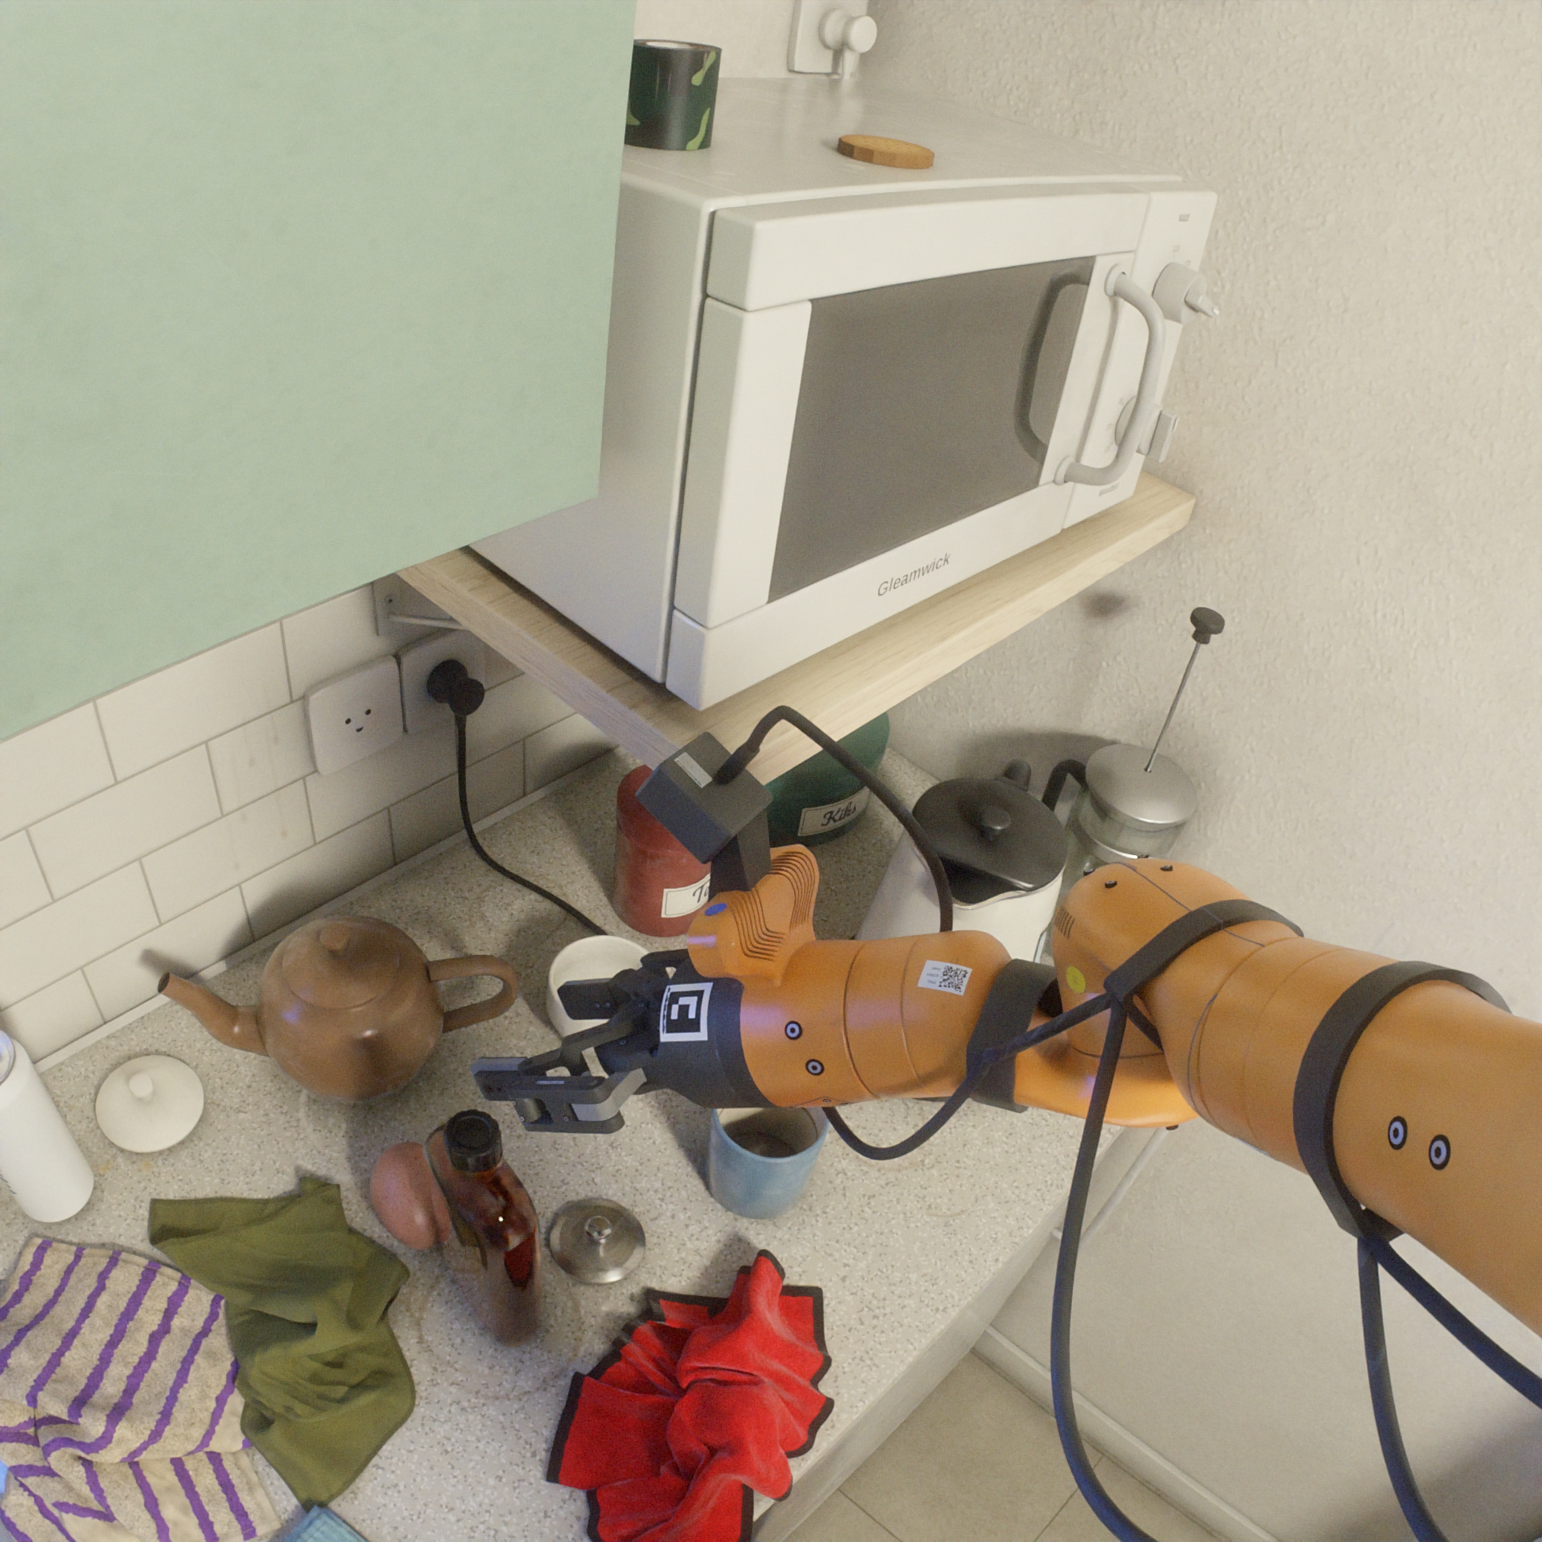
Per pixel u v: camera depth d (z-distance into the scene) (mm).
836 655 649
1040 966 470
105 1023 856
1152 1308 1321
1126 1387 1421
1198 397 854
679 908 997
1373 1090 258
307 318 368
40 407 311
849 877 1101
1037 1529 1397
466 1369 699
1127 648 1000
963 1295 783
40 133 263
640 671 617
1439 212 656
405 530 453
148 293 319
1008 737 1139
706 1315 750
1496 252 640
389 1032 792
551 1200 809
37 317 294
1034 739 1117
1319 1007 298
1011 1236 824
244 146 314
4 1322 618
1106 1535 1390
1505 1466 992
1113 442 755
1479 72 589
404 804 1006
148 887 828
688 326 470
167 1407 608
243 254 336
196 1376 638
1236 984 339
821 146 560
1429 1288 245
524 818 1110
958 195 512
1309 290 751
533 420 472
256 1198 770
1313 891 955
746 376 464
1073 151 686
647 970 607
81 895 781
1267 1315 1183
